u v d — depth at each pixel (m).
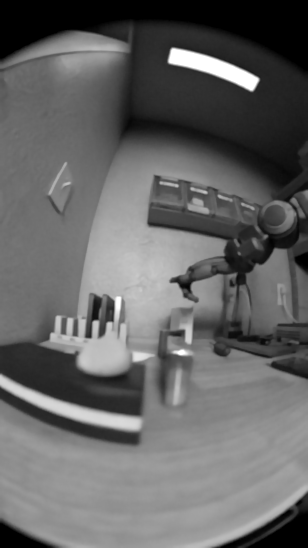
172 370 0.117
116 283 0.570
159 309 0.571
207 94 0.459
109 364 0.080
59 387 0.069
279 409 0.079
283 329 0.418
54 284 0.351
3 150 0.094
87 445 0.057
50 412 0.066
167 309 0.574
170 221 0.590
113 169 0.654
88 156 0.374
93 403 0.068
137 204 0.629
